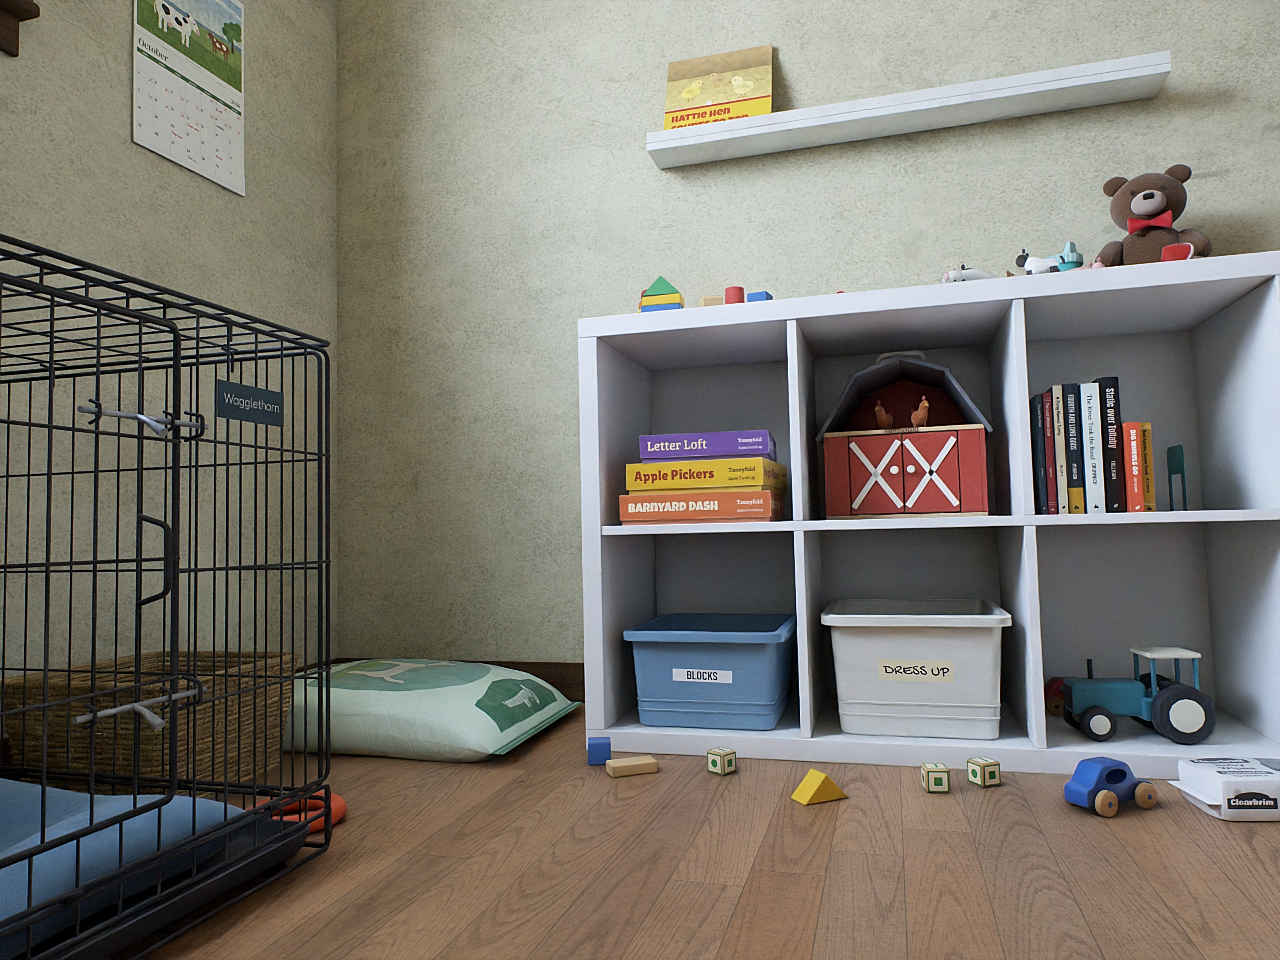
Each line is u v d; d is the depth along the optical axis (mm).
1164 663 1574
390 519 2072
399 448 2075
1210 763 1143
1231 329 1408
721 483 1482
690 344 1616
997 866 949
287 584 1929
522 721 1567
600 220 1959
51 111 1421
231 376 1789
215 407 1103
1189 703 1300
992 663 1352
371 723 1475
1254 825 1056
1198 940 773
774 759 1406
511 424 1995
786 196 1842
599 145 1970
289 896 915
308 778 1363
